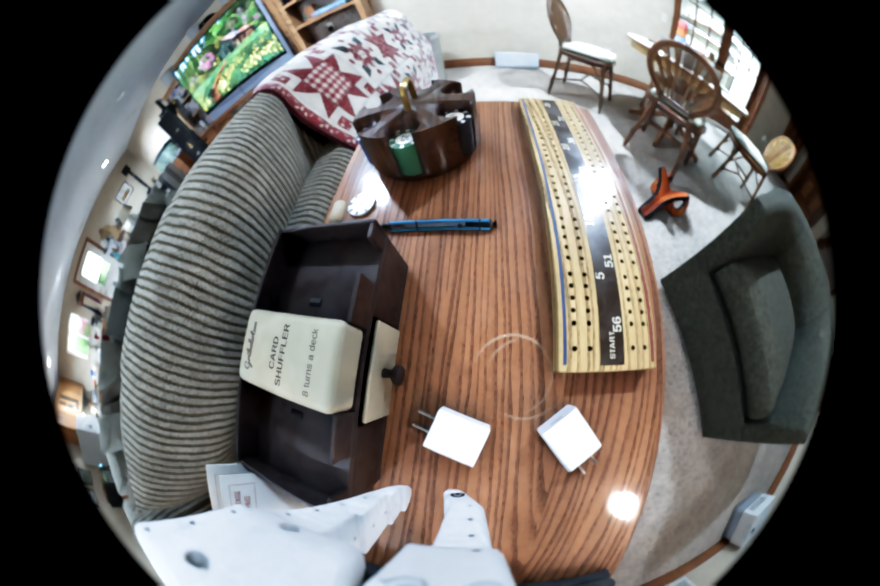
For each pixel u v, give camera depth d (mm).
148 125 1250
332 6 872
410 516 162
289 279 190
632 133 950
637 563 343
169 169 1743
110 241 1093
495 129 291
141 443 89
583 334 170
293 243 199
